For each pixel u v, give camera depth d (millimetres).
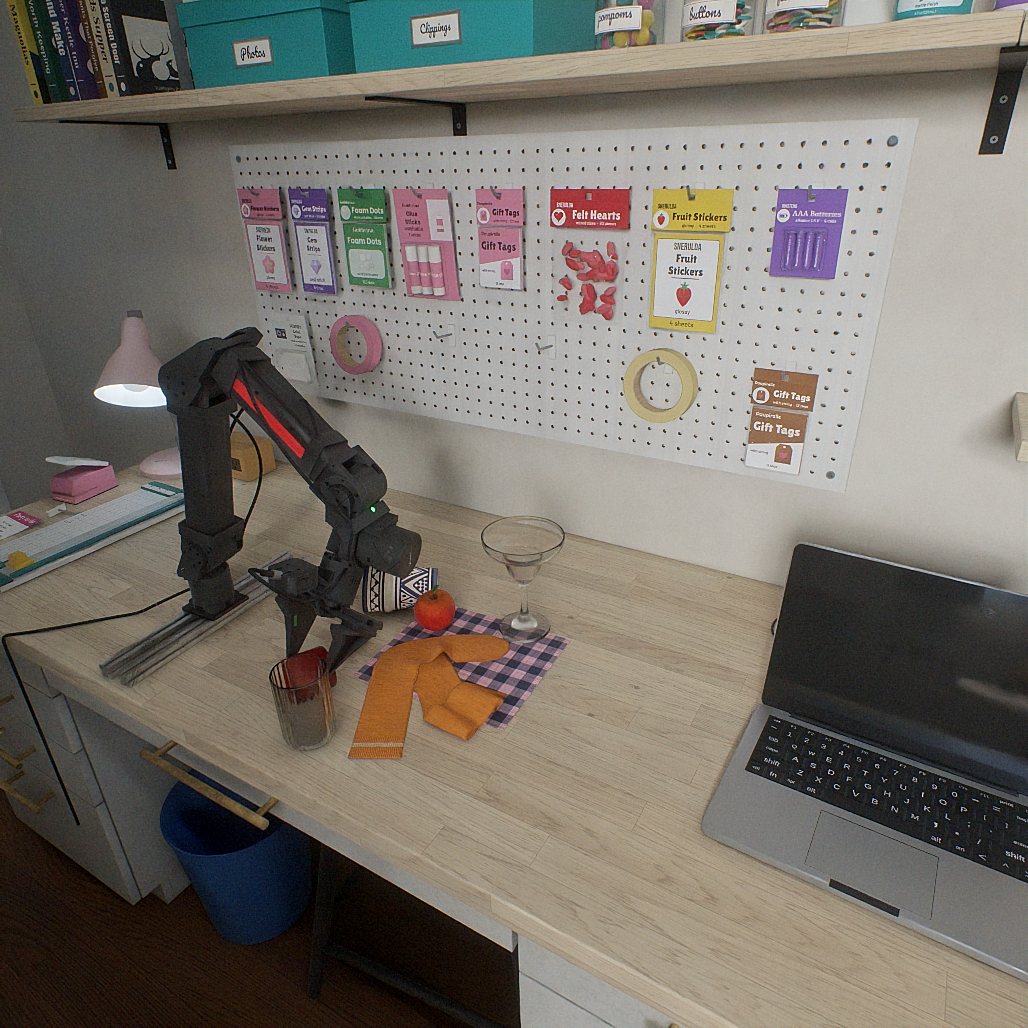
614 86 907
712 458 1123
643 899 681
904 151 848
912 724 814
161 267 1655
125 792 1354
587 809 776
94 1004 1328
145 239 1645
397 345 1358
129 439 2016
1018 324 876
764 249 967
